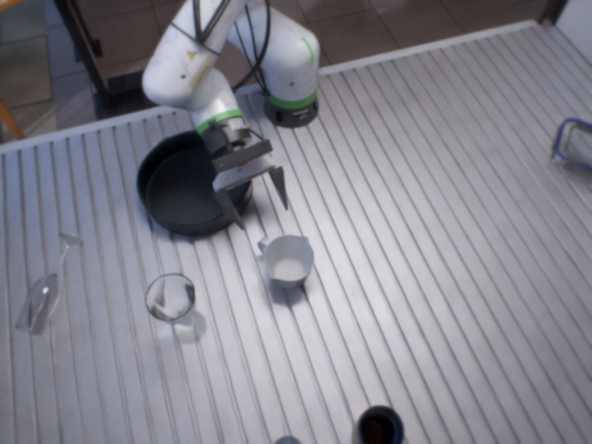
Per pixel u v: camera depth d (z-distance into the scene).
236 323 0.997
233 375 0.944
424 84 1.354
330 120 1.281
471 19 2.634
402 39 2.540
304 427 0.897
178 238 1.095
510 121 1.289
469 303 1.026
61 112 2.251
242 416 0.906
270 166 1.011
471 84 1.357
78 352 0.962
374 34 2.557
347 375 0.947
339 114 1.292
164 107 1.300
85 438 0.892
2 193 1.151
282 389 0.932
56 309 1.006
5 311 1.002
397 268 1.065
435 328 0.997
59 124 2.213
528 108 1.319
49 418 0.898
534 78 1.376
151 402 0.916
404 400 0.924
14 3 1.530
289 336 0.985
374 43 2.521
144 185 1.141
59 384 0.929
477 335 0.991
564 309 1.021
